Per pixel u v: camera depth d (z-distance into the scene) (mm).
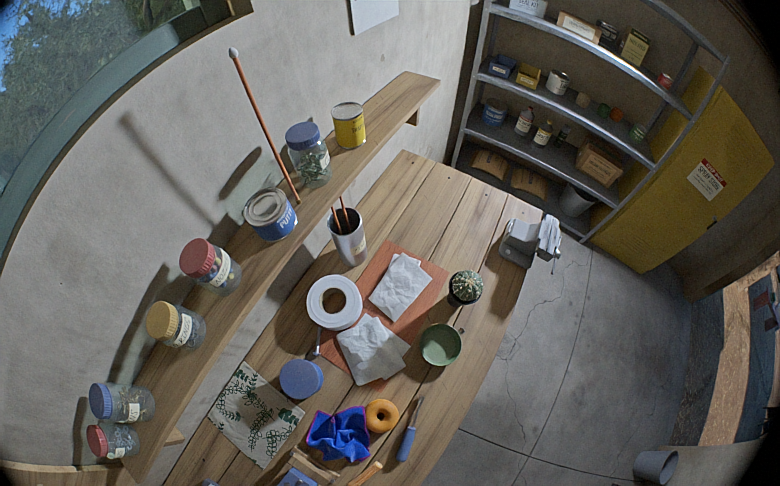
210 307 389
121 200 232
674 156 766
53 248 148
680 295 1322
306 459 514
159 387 313
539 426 1122
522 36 1164
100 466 189
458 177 961
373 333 681
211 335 364
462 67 1286
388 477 498
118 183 219
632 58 677
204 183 353
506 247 790
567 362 1294
